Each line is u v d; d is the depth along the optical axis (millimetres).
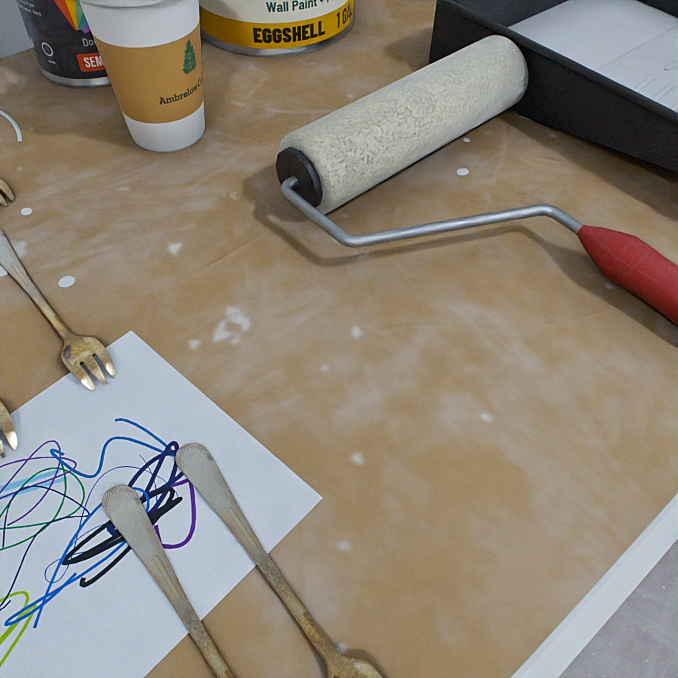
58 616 299
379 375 390
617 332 415
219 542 323
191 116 512
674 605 1021
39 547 320
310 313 420
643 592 1034
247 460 352
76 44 553
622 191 505
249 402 376
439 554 322
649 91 575
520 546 325
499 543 326
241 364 393
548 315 423
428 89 483
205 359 395
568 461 356
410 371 392
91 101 571
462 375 391
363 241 421
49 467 347
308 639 296
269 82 595
